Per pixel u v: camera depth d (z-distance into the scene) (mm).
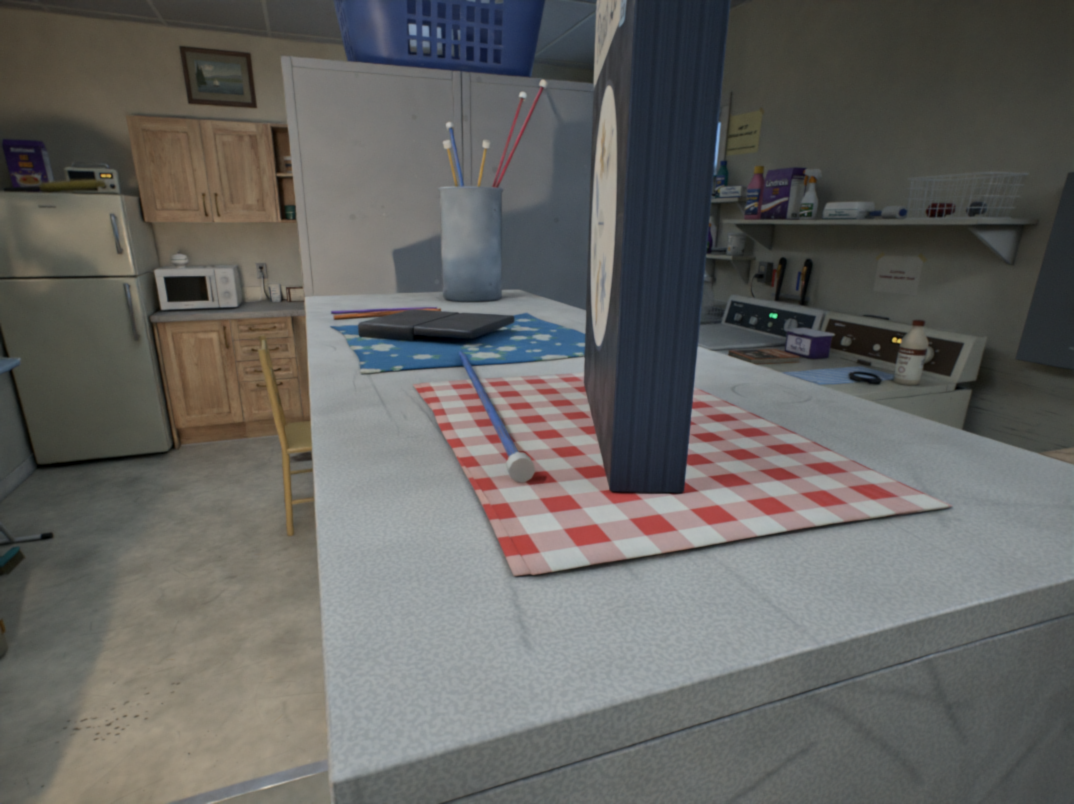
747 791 194
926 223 2190
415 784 147
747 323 3251
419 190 1380
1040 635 226
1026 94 2125
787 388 475
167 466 3751
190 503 3261
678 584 215
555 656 179
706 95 227
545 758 159
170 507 3214
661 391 264
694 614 199
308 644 2180
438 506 273
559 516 258
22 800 1600
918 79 2473
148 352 3681
